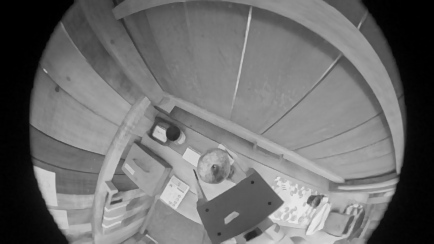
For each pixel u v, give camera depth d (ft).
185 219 3.902
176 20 0.532
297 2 0.170
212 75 0.951
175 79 1.307
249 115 1.256
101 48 0.643
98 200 0.977
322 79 0.445
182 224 3.798
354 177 0.907
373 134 0.306
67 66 0.308
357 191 0.706
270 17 0.336
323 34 0.212
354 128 0.471
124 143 1.504
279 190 1.661
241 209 0.485
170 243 3.318
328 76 0.398
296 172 1.763
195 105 1.723
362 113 0.338
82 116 0.742
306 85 0.551
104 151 1.241
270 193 0.493
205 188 1.732
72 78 0.442
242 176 1.795
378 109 0.191
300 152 1.372
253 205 0.480
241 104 1.143
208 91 1.226
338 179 1.217
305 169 1.767
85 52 0.464
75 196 0.536
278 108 0.897
